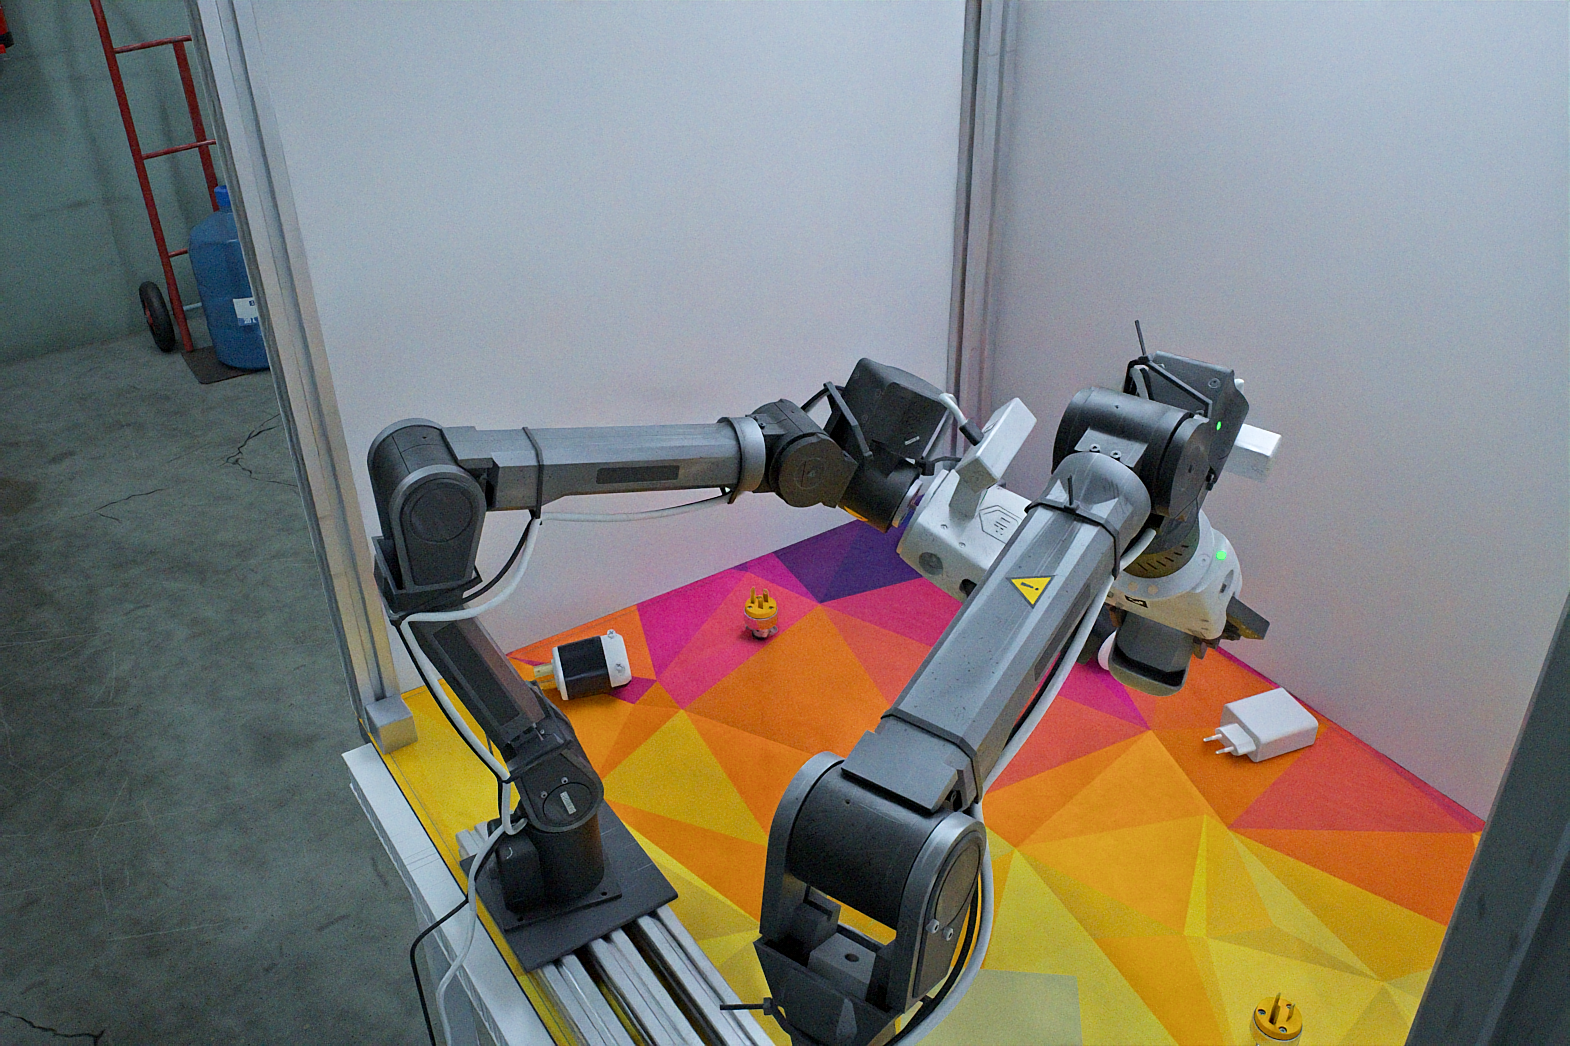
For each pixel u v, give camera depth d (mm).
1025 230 1520
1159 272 1372
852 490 1065
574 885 1123
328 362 1172
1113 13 1316
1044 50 1409
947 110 1478
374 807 1286
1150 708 1385
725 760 1330
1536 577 1125
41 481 3385
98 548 3129
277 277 1114
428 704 1405
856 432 1029
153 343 4046
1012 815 1262
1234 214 1270
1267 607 1391
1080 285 1474
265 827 2384
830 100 1387
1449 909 1161
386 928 2194
